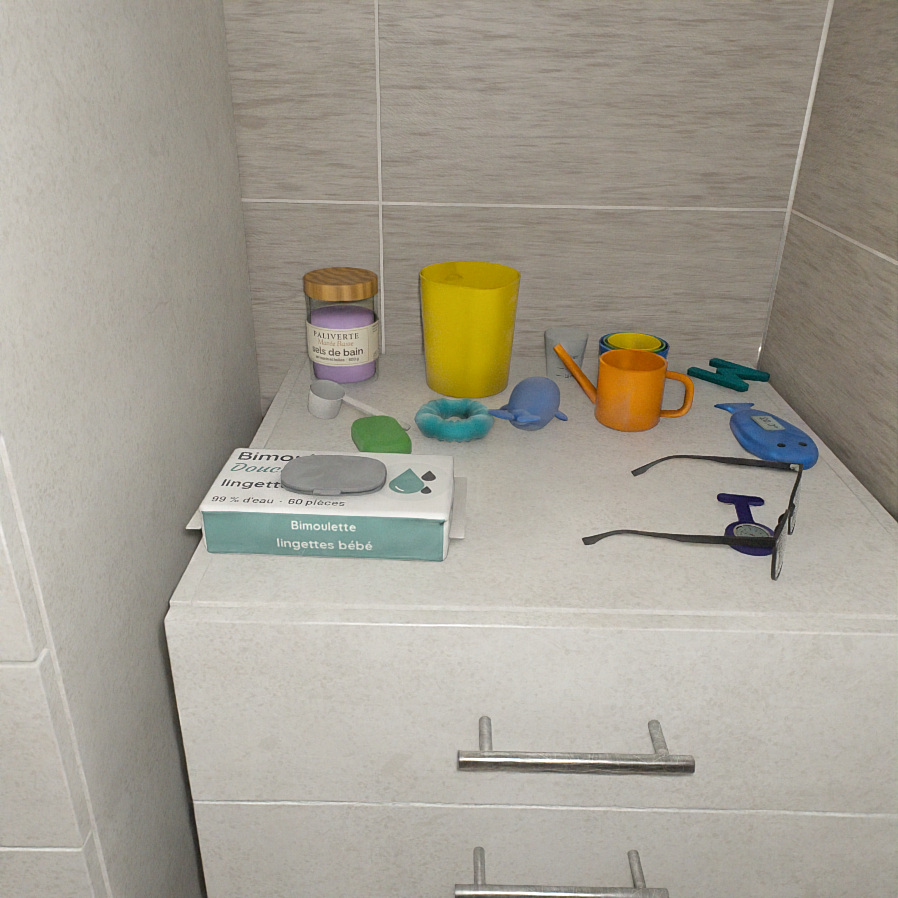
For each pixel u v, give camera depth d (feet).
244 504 2.108
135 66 2.193
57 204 1.773
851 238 2.810
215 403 2.975
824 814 2.195
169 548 2.515
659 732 2.012
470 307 2.937
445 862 2.284
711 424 2.968
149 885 2.418
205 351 2.843
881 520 2.385
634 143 3.207
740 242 3.372
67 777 1.884
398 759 2.116
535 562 2.157
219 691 2.019
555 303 3.487
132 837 2.275
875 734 2.067
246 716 2.054
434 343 3.082
